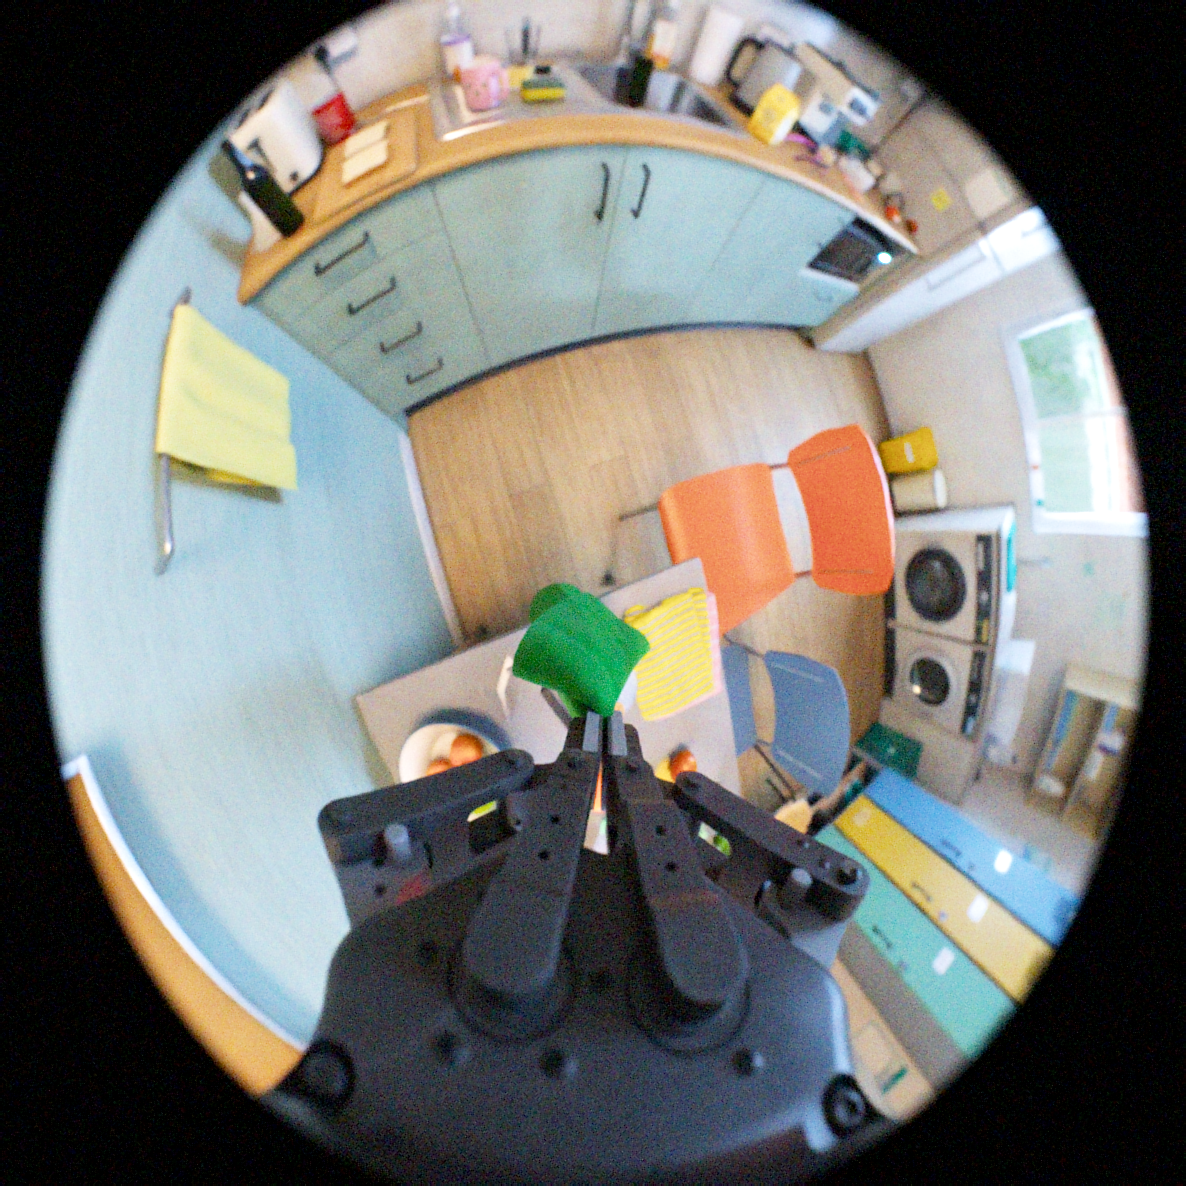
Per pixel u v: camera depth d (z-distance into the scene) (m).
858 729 1.618
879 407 1.383
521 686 0.489
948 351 0.732
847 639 1.490
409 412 1.041
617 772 0.077
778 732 0.778
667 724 0.534
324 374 0.507
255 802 0.186
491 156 0.240
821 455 0.602
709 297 0.860
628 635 0.247
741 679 0.869
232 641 0.224
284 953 0.109
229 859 0.113
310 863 0.226
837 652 1.484
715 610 0.513
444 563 1.142
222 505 0.224
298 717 0.318
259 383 0.246
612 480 1.201
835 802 1.390
